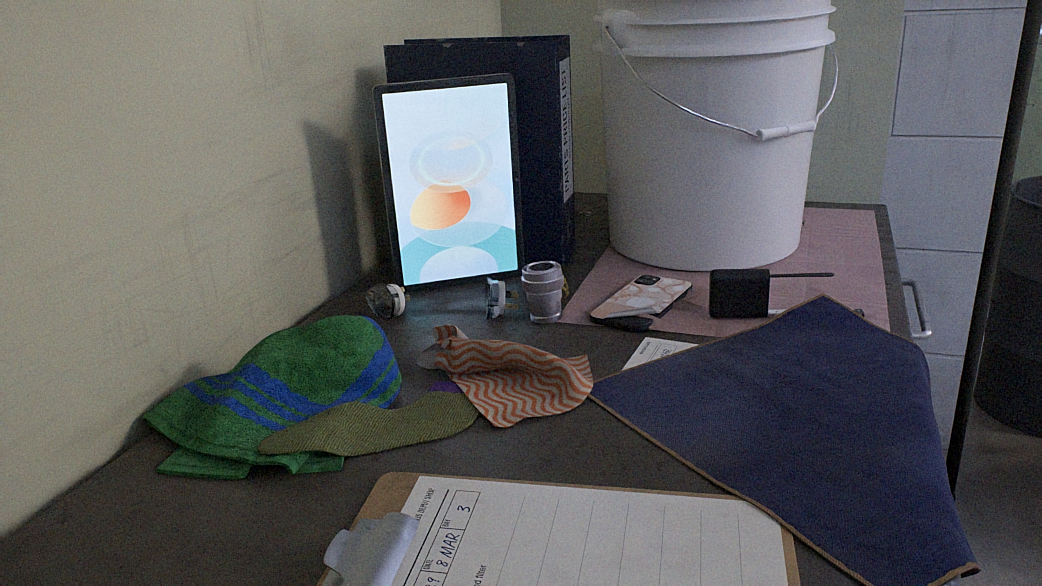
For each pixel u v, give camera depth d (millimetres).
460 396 794
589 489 645
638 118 1018
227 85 861
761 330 894
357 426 735
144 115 758
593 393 789
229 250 886
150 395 794
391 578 561
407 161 993
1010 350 1994
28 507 676
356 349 781
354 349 780
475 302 1014
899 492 625
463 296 1034
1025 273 1921
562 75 1038
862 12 1372
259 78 910
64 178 683
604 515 615
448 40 1107
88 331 719
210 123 842
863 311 922
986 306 1506
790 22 940
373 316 991
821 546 574
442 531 608
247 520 639
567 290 998
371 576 555
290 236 989
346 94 1080
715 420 733
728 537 585
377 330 809
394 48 1062
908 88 1393
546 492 645
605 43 1008
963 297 1494
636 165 1047
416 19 1248
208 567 591
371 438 731
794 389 776
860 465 660
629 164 1057
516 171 1032
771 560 561
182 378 834
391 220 1014
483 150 1012
